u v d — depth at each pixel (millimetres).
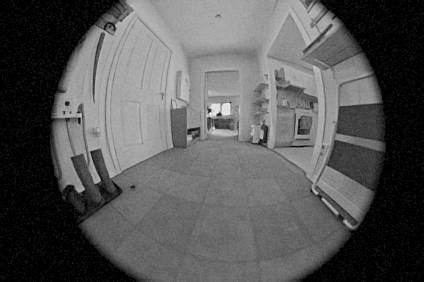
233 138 2551
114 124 503
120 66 405
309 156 952
